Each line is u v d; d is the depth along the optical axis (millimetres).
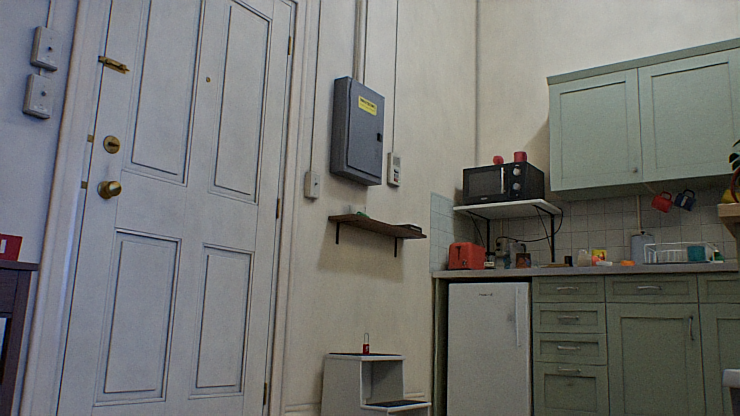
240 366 2567
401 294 3593
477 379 3589
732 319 2955
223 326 2502
